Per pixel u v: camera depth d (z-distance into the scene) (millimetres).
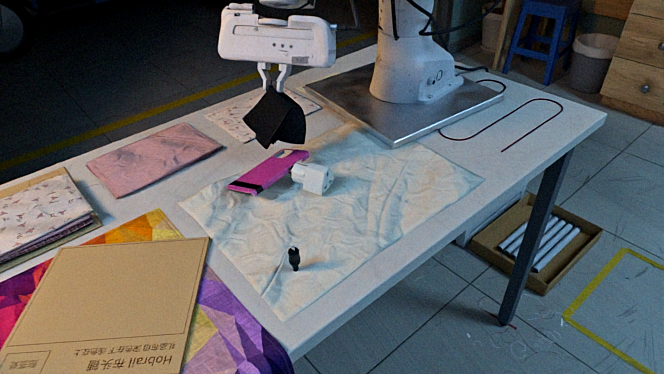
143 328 564
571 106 976
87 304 597
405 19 876
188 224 722
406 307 1492
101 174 827
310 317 575
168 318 574
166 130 946
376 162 837
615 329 1399
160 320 573
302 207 744
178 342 547
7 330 575
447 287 1551
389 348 1377
